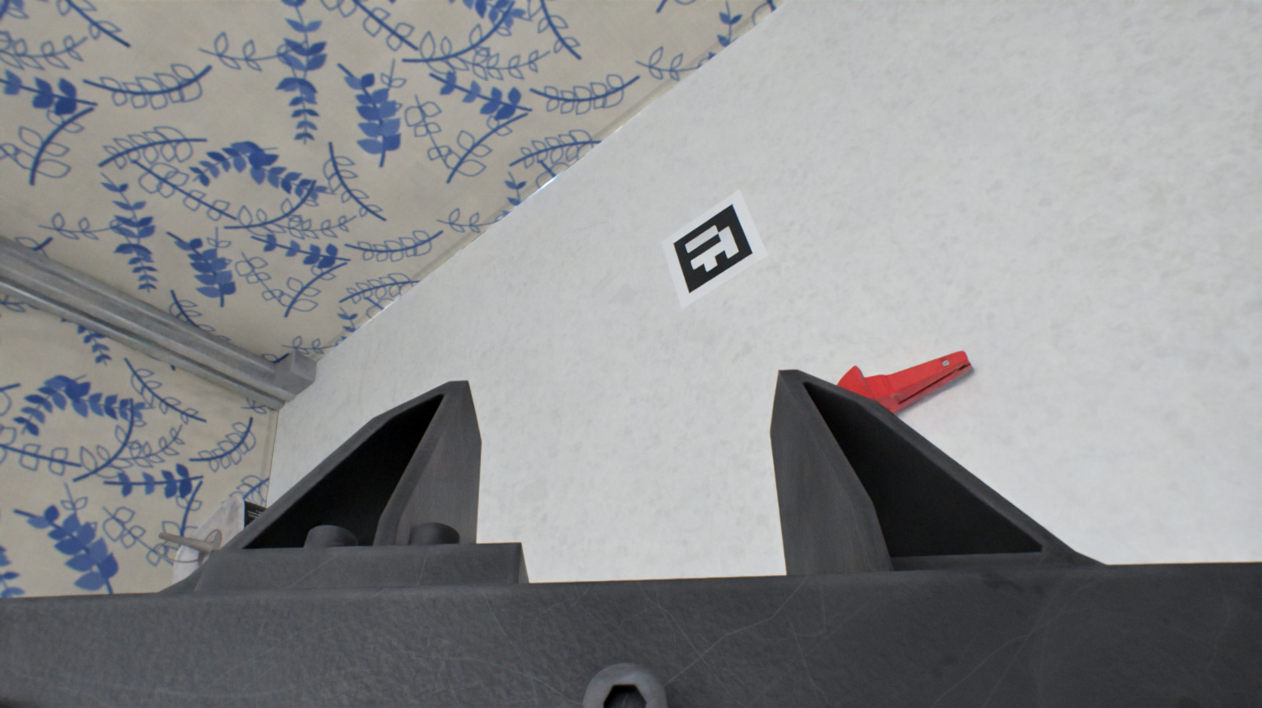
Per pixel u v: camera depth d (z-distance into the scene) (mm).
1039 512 316
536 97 599
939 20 472
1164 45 375
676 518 425
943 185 416
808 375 115
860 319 411
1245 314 303
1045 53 414
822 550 93
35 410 589
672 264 519
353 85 566
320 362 771
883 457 105
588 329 542
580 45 573
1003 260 376
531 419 536
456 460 108
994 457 337
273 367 764
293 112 574
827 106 498
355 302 727
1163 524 289
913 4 492
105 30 508
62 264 636
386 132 599
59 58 516
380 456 107
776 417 120
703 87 588
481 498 531
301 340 752
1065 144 383
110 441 623
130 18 505
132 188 597
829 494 89
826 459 90
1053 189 376
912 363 381
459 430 111
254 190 618
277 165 604
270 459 741
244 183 611
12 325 608
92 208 605
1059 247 361
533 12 548
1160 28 380
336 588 50
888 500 107
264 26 523
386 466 108
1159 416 305
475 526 120
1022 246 373
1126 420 312
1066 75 400
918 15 485
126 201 605
